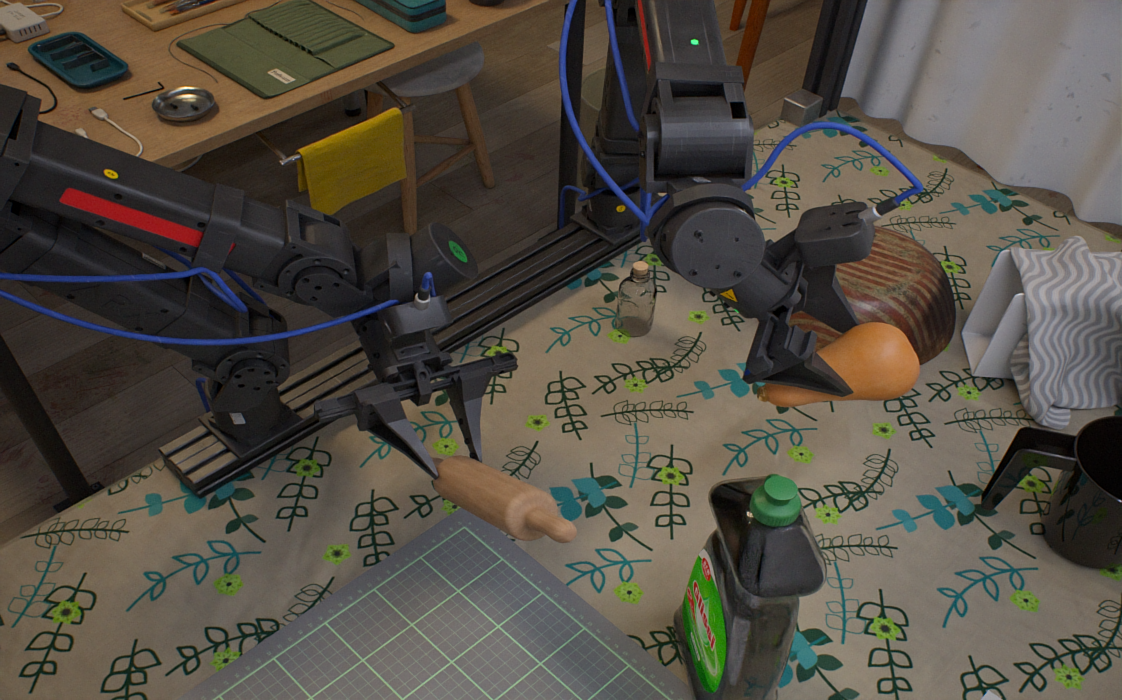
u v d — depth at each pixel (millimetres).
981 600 931
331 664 869
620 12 928
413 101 2962
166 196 771
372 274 871
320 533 963
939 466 1037
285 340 937
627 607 917
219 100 1654
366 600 912
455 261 876
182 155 1567
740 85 752
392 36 1808
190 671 864
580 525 976
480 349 1135
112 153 768
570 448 1041
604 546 961
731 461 1035
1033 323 1018
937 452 1049
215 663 870
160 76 1699
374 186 1832
